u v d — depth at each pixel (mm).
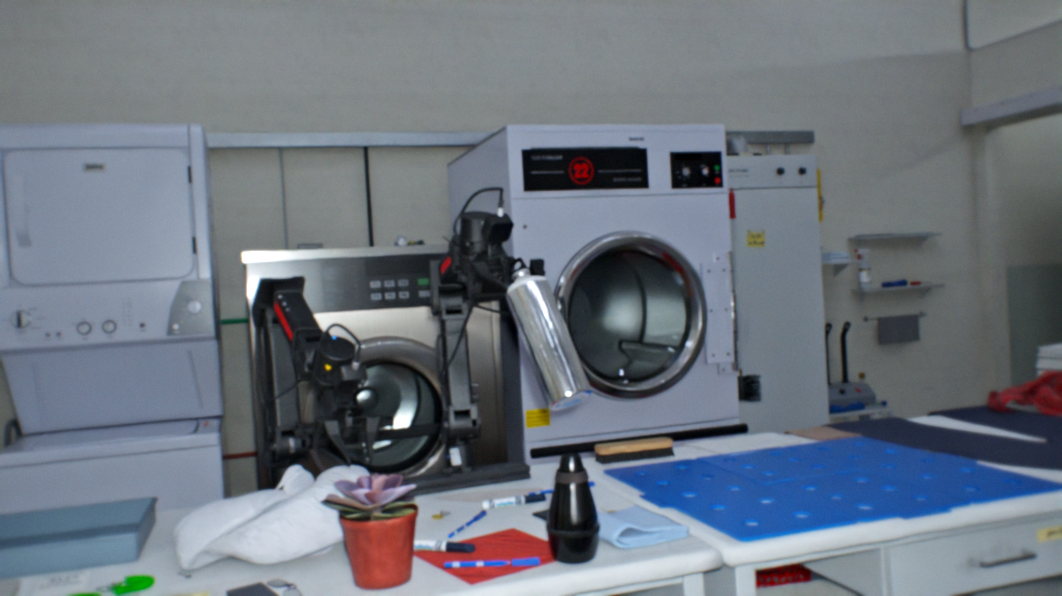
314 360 1510
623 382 3546
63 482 2853
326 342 1475
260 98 4365
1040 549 1632
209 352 3205
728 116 5159
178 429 3111
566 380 1382
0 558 1437
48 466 2840
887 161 5498
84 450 2868
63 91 4100
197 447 2979
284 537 1374
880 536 1472
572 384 1381
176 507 2957
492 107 4726
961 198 5673
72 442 2952
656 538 1421
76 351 3047
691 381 3661
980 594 1988
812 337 4592
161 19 4227
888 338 5425
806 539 1431
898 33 5522
